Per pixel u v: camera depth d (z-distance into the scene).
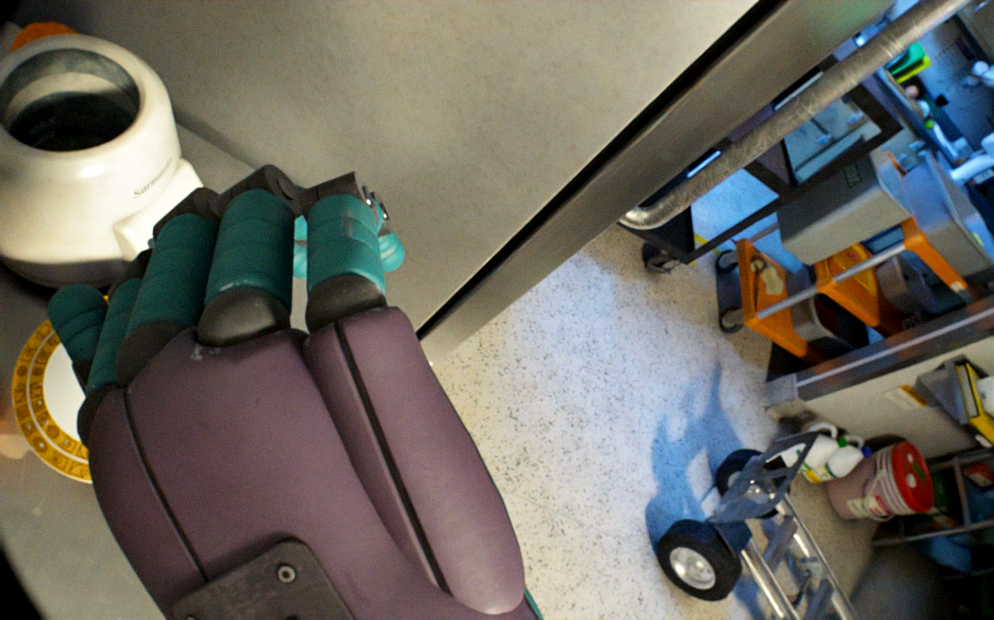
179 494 0.080
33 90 0.262
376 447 0.084
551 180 0.449
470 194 0.484
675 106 0.373
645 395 1.861
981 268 1.714
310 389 0.087
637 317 2.028
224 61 0.423
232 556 0.078
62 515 0.261
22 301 0.293
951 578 2.494
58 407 0.222
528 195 0.469
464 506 0.087
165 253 0.110
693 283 2.351
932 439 2.151
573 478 1.538
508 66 0.376
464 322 0.664
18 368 0.222
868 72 0.356
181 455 0.081
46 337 0.234
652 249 2.290
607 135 0.402
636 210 0.521
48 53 0.253
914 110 2.918
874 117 1.444
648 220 0.518
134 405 0.084
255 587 0.077
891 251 1.684
